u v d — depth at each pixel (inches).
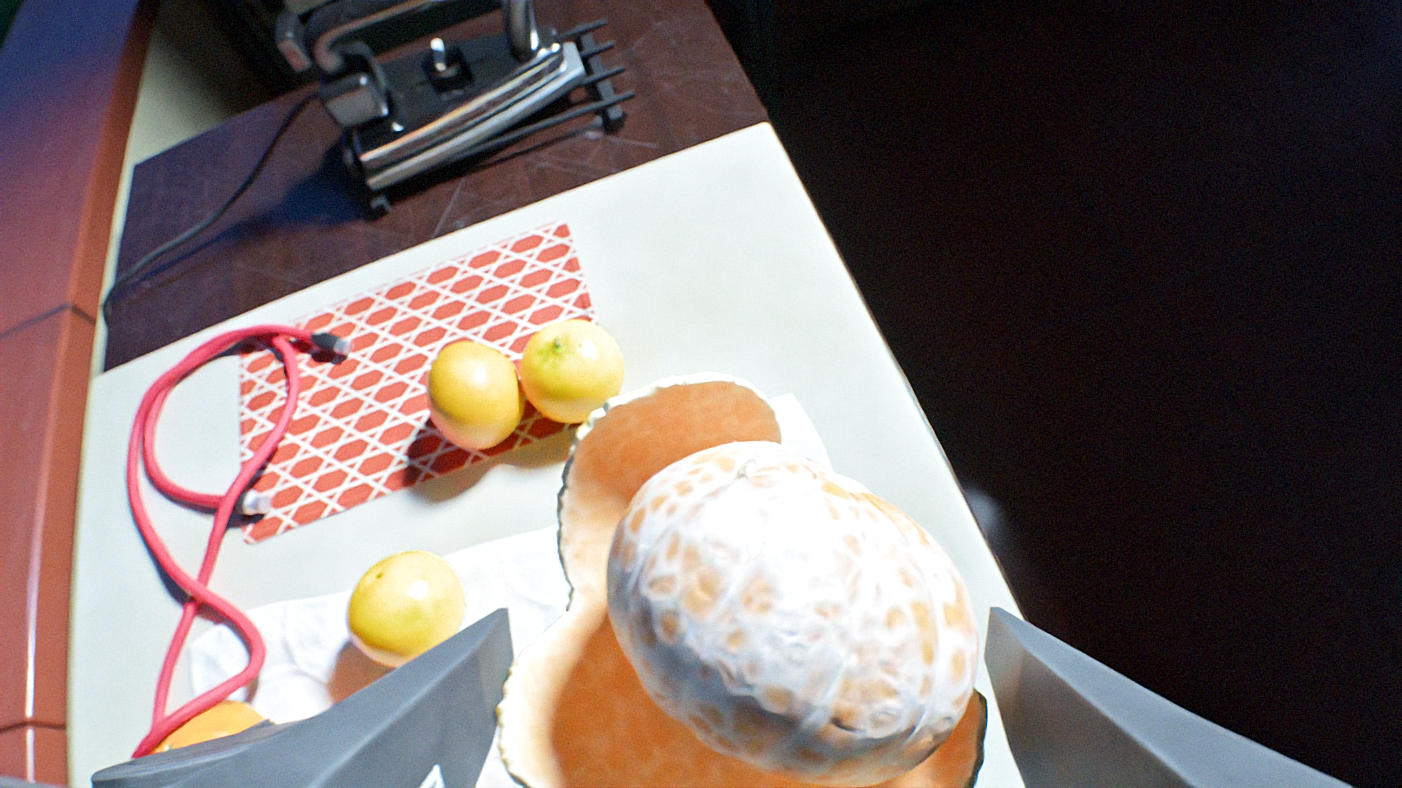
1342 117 55.09
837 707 3.42
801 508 3.79
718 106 22.40
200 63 39.86
